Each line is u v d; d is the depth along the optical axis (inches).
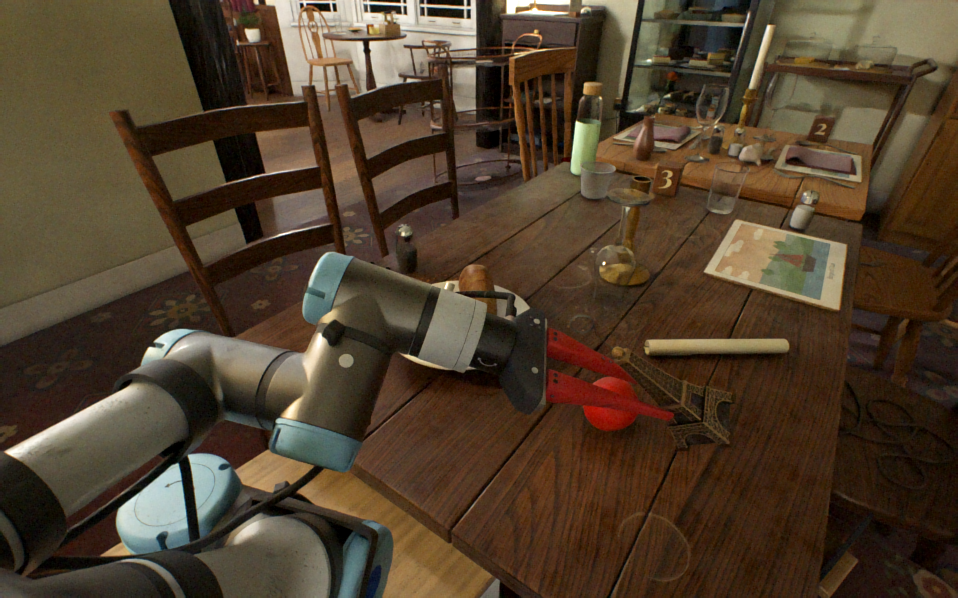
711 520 18.33
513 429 21.91
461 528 17.93
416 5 192.34
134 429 11.53
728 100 105.44
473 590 20.83
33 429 58.48
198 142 37.23
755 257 35.63
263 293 84.33
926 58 100.19
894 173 111.99
